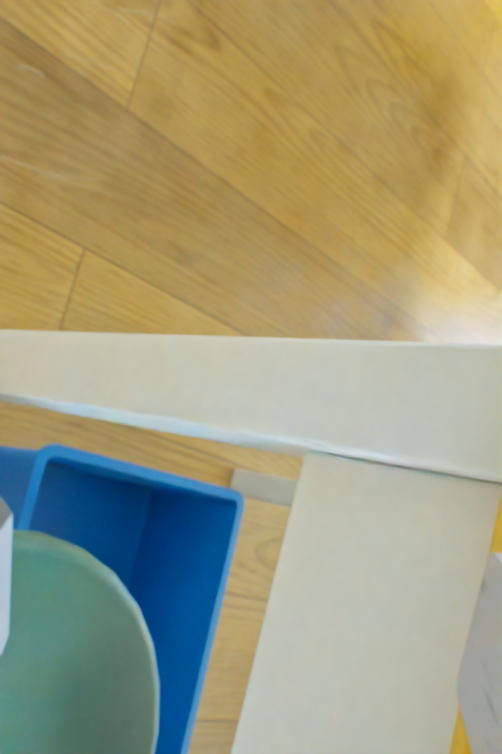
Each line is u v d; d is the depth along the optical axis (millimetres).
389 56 1458
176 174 1106
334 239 1376
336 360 348
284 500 1151
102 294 1029
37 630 463
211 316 1174
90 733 497
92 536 1040
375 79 1431
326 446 339
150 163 1072
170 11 1078
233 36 1167
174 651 1011
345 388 341
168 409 410
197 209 1139
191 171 1126
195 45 1115
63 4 958
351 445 330
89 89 993
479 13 1686
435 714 284
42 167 953
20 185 933
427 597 299
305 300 1331
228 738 1266
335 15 1336
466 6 1645
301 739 315
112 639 502
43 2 939
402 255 1535
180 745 969
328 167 1351
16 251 935
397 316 1537
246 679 1288
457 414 303
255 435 368
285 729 321
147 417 421
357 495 332
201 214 1146
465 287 1724
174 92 1093
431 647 293
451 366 311
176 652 1008
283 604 340
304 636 328
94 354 467
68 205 983
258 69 1210
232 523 1007
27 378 506
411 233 1553
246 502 1259
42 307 966
